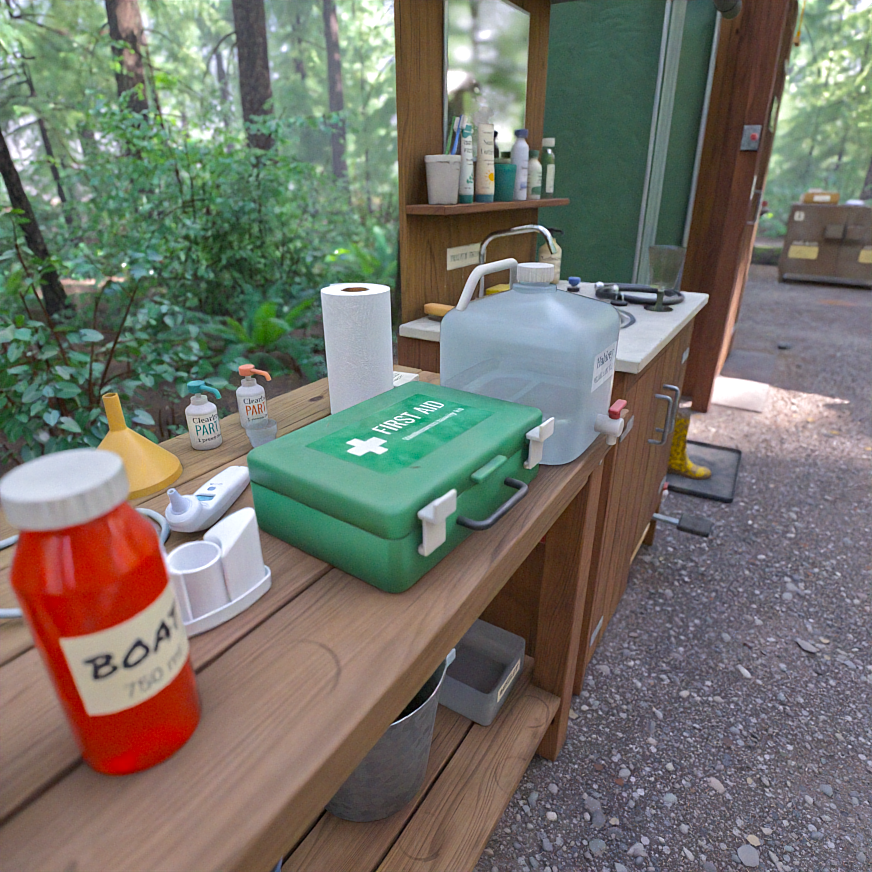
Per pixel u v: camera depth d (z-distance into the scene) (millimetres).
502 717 1092
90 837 324
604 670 1450
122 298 4963
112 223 4668
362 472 547
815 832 1071
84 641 312
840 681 1411
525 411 692
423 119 1167
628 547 1507
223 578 485
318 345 4227
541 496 687
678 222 2842
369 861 854
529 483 717
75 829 328
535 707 1113
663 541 1982
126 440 697
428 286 1320
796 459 2559
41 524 291
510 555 598
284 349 3902
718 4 2210
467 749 1029
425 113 1169
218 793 350
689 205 2769
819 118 18308
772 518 2110
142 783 356
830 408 3142
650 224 2137
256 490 594
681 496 2259
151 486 693
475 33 1243
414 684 466
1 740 382
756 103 2470
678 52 1941
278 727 395
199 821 334
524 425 659
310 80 25743
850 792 1143
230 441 836
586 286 1718
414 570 527
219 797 348
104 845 320
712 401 3204
